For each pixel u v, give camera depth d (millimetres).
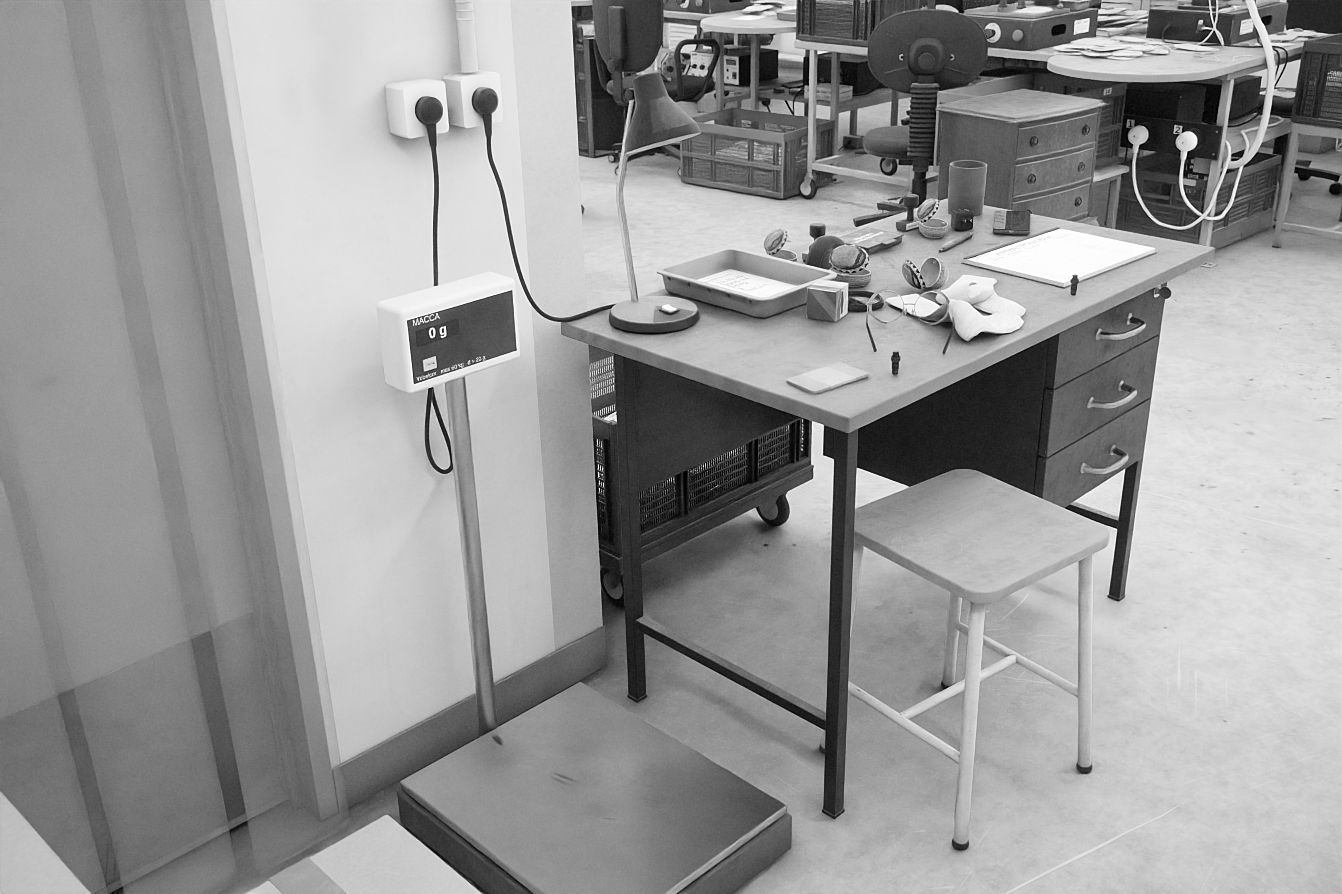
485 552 2274
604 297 4718
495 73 1956
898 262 2429
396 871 1424
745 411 2482
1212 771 2246
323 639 2080
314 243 1874
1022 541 2046
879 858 2071
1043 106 4150
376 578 2121
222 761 2098
